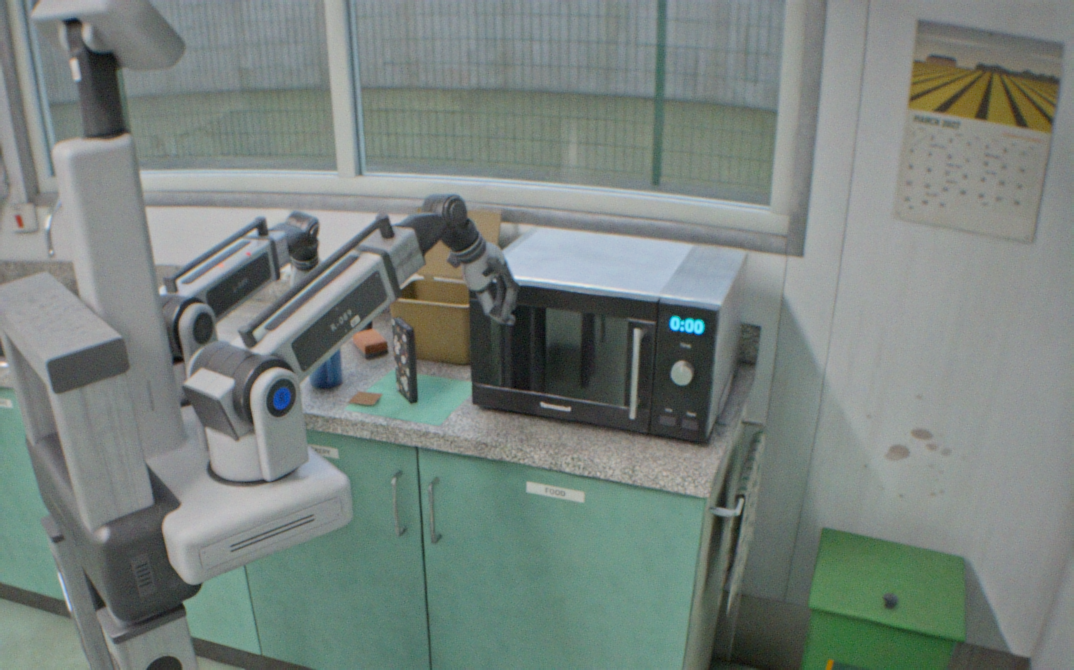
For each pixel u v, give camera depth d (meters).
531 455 1.914
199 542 1.344
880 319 2.038
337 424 2.057
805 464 2.319
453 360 2.230
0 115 2.620
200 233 2.615
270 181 2.459
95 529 1.343
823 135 1.859
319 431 2.112
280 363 1.362
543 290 1.820
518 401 1.985
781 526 2.444
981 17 1.582
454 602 2.244
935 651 2.057
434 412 2.042
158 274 2.732
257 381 1.334
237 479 1.430
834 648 2.166
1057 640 2.106
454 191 2.289
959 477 2.166
